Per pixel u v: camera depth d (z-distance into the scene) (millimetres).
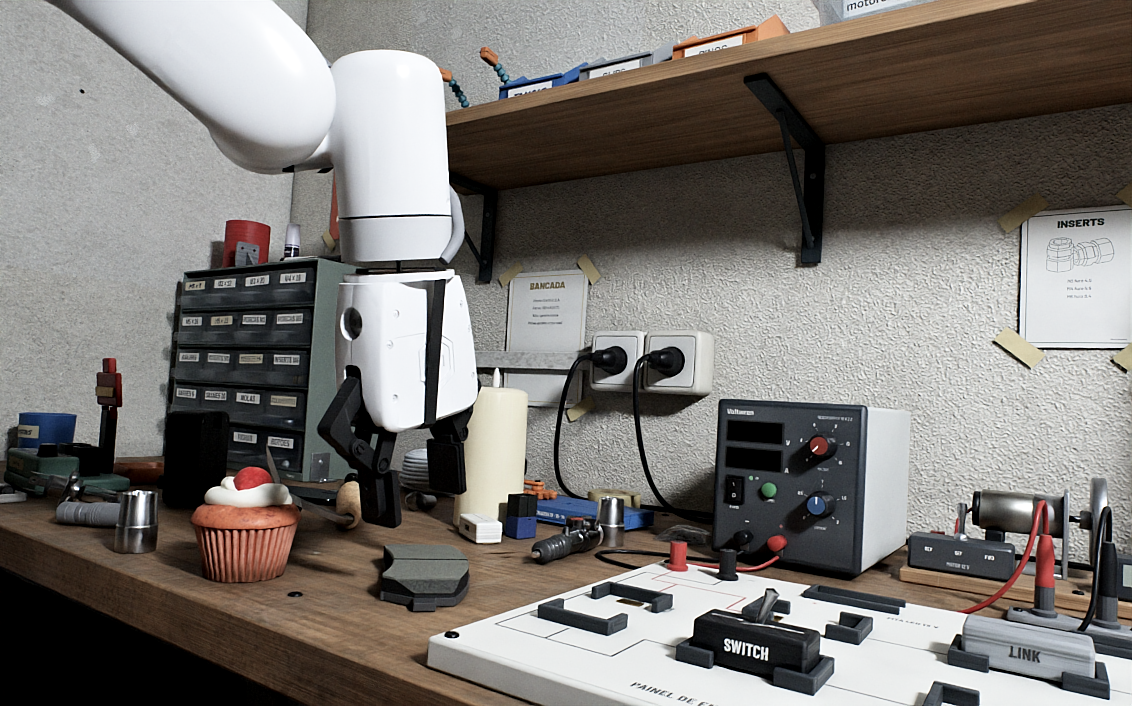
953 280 827
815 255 907
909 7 628
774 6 970
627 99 814
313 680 393
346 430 461
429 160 468
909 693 327
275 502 519
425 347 488
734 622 353
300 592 486
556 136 942
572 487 1091
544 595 522
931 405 831
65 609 1184
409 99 454
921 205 852
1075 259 761
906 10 629
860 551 615
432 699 345
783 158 948
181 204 1330
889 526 706
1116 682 356
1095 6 578
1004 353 794
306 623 427
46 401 1155
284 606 457
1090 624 499
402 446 1294
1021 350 782
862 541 618
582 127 905
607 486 1059
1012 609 528
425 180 467
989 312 805
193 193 1348
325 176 1472
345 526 719
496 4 1248
